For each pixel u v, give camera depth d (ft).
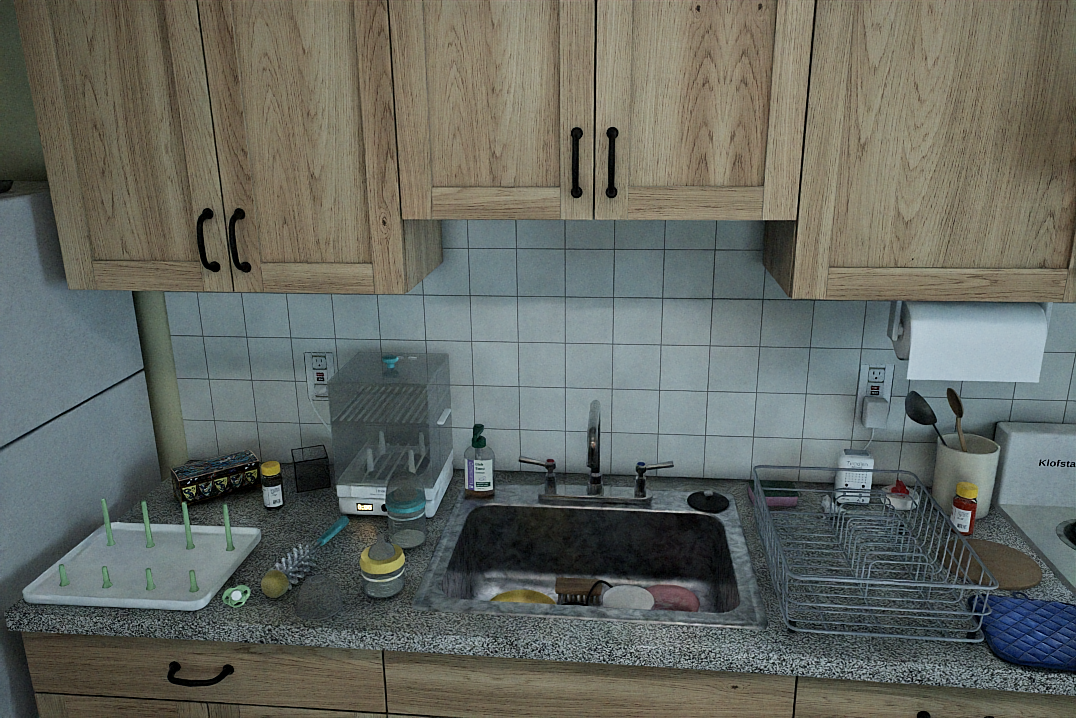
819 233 4.692
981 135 4.478
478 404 6.386
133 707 5.040
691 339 6.052
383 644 4.613
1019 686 4.257
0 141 6.205
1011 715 4.403
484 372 6.304
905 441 6.101
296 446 6.665
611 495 5.976
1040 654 4.298
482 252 6.033
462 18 4.590
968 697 4.400
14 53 6.001
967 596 4.852
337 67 4.741
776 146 4.581
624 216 4.782
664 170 4.708
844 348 5.949
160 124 4.950
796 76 4.466
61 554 5.599
